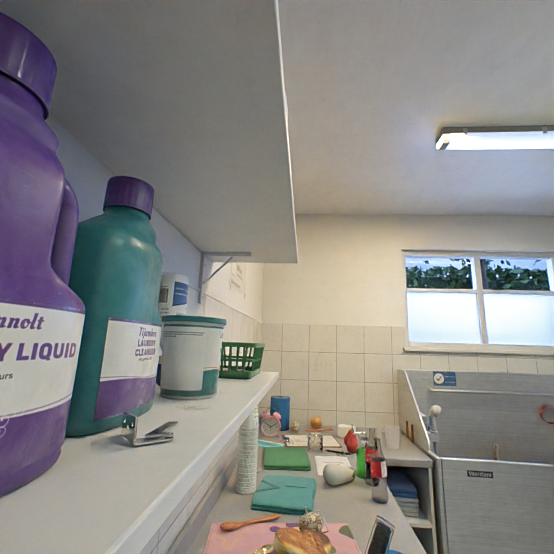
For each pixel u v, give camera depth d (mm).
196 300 947
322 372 2305
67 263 255
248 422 1227
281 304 2440
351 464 1497
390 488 1647
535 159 1737
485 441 2108
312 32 1070
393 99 1350
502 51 1118
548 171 1849
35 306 191
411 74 1222
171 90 355
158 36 292
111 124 415
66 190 255
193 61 317
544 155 1700
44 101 220
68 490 187
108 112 393
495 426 2124
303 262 2501
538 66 1174
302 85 1294
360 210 2481
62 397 215
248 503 1101
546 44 1092
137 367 349
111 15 275
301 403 2268
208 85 347
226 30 284
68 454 243
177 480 206
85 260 311
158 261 402
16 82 203
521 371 2215
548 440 2086
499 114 1414
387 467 2140
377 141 1635
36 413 193
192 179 553
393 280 2422
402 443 1849
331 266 2478
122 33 290
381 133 1571
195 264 947
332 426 2200
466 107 1379
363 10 995
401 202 2316
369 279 2436
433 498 1590
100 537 144
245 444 1209
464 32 1055
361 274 2449
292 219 718
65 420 222
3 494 176
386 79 1249
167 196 621
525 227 2443
